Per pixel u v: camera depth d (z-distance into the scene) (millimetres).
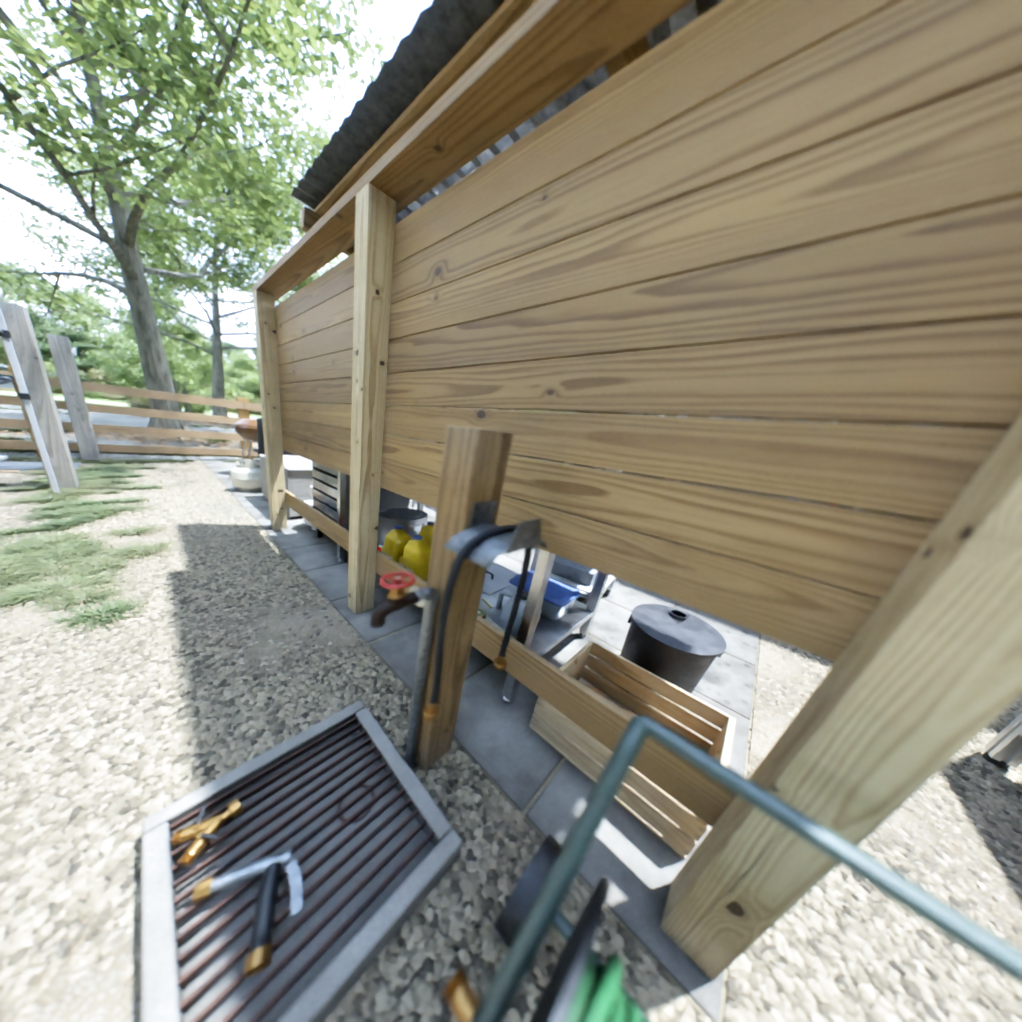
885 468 385
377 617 536
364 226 938
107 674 979
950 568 310
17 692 887
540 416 712
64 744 774
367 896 573
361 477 1204
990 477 316
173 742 808
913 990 550
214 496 3006
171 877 540
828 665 1462
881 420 382
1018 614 288
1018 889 707
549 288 655
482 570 653
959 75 318
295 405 1865
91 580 1442
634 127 513
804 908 636
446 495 580
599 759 802
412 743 771
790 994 530
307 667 1098
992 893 694
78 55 3304
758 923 470
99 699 893
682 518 544
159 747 792
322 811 656
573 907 601
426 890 575
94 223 4658
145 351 6413
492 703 1034
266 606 1411
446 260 847
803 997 528
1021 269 310
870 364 382
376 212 930
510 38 545
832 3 364
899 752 350
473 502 553
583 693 737
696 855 585
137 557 1703
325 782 710
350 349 1295
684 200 482
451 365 891
